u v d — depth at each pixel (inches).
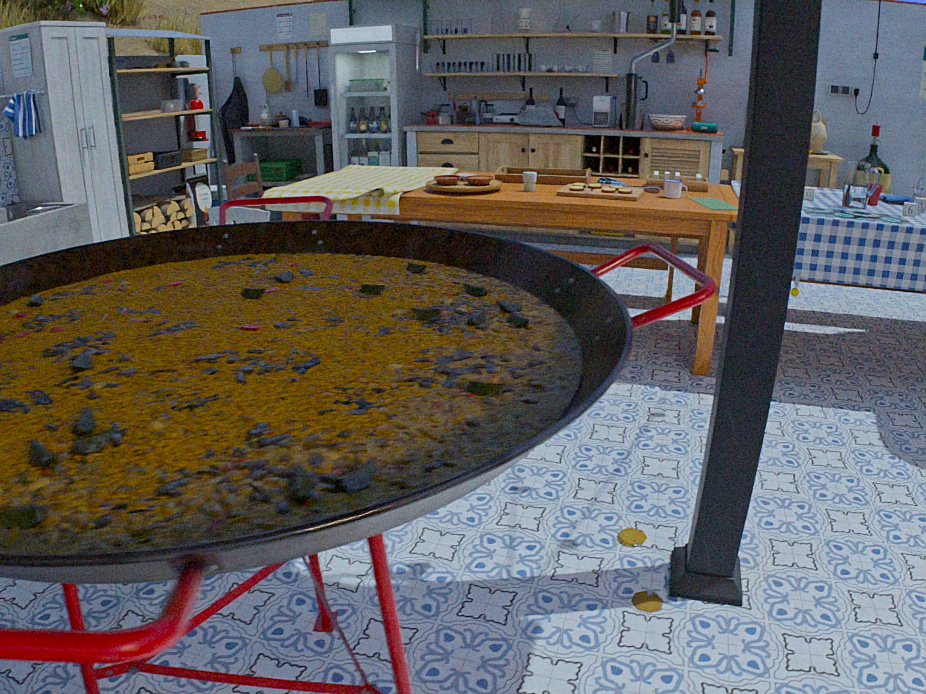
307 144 244.78
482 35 206.67
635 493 84.35
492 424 28.70
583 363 34.65
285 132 226.93
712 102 201.17
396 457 26.24
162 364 34.11
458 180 123.18
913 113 182.69
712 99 200.85
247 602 66.49
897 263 98.14
